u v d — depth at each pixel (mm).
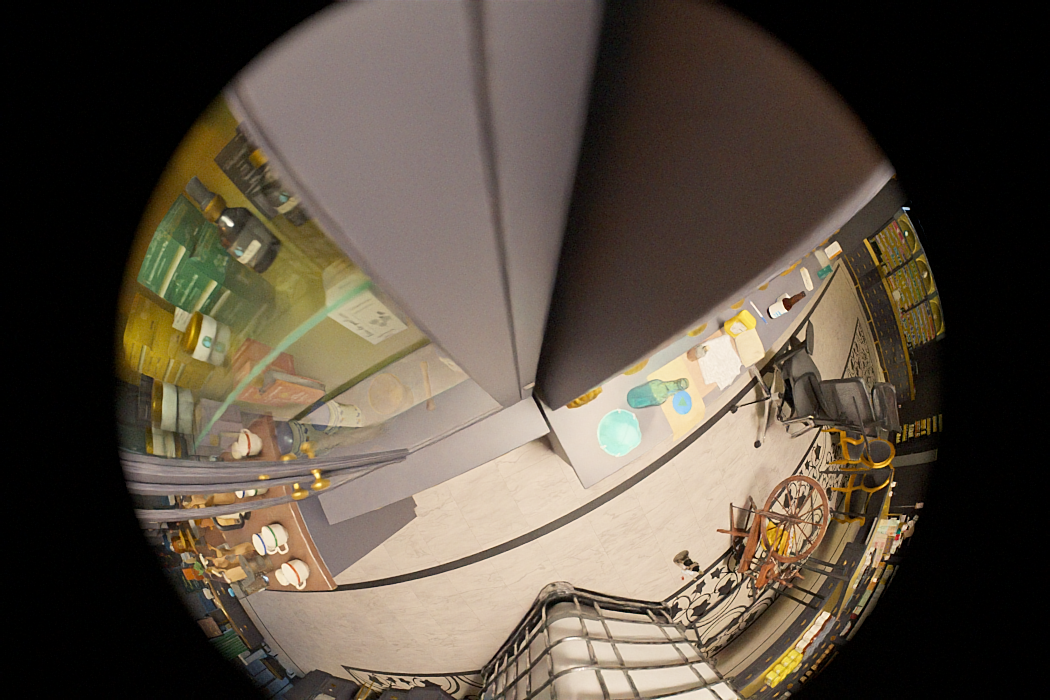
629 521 1314
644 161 70
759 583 712
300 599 996
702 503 1326
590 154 93
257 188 89
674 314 106
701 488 1350
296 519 480
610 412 694
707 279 78
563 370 366
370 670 840
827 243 1065
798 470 1337
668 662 505
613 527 1307
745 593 1084
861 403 436
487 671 902
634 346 155
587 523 1315
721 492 1338
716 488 1346
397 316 343
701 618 1025
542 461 1399
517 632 1038
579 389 331
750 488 1332
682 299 96
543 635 839
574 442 677
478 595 1186
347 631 977
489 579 1220
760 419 1453
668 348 743
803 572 1014
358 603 1089
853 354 1649
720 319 774
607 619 880
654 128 55
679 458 1400
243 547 362
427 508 1318
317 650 789
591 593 1196
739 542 1230
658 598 1161
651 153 65
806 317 1703
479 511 1326
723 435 1430
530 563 1253
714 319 773
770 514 920
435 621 1110
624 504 1340
